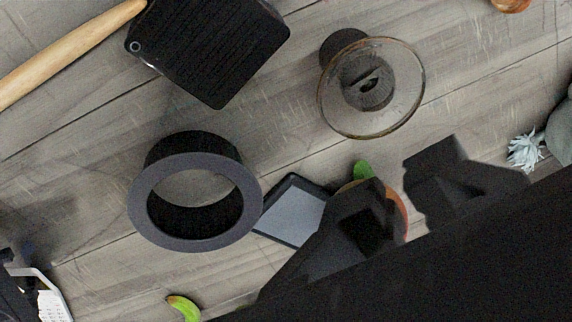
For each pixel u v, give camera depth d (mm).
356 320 54
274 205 574
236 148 523
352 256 102
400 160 592
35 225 525
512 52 526
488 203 69
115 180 512
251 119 504
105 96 447
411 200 96
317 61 478
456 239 55
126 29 411
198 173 533
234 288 680
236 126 505
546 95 583
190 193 548
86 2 385
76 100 441
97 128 466
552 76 564
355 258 102
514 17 495
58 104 438
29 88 387
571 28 523
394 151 580
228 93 423
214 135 499
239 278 668
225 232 510
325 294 63
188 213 548
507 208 53
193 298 676
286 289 87
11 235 526
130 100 456
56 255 564
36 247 548
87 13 391
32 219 519
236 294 691
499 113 582
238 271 657
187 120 487
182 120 485
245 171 463
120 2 394
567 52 545
